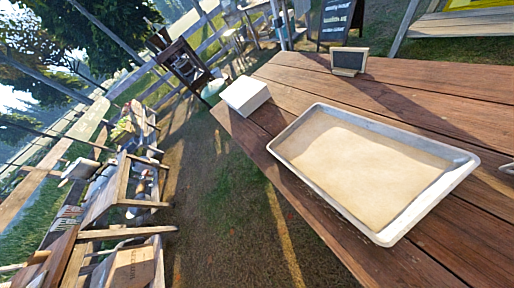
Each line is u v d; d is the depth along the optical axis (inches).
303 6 79.17
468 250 8.63
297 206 14.18
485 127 11.24
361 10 66.30
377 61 19.65
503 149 10.20
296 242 40.64
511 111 11.07
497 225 8.66
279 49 113.75
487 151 10.50
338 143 15.61
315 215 13.09
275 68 31.19
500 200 9.10
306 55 28.50
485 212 9.10
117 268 41.31
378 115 15.53
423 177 11.10
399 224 10.04
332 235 11.80
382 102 16.12
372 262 10.05
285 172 16.74
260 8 92.67
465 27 43.41
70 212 49.91
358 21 71.35
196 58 84.22
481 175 10.00
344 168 13.97
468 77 13.66
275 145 19.25
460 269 8.41
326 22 74.29
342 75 21.04
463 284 8.11
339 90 19.84
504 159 9.94
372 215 11.22
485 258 8.25
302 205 14.03
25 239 118.24
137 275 43.39
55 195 137.37
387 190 11.64
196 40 312.75
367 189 12.27
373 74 18.76
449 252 8.89
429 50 53.66
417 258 9.30
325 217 12.67
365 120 14.82
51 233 64.66
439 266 8.77
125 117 108.73
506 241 8.25
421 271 8.96
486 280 7.88
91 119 94.67
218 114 31.35
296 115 20.94
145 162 78.35
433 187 10.53
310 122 18.81
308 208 13.65
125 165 65.91
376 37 70.64
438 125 12.65
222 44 162.14
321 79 22.70
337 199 12.86
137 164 84.60
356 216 11.59
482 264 8.19
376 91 17.21
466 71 14.02
